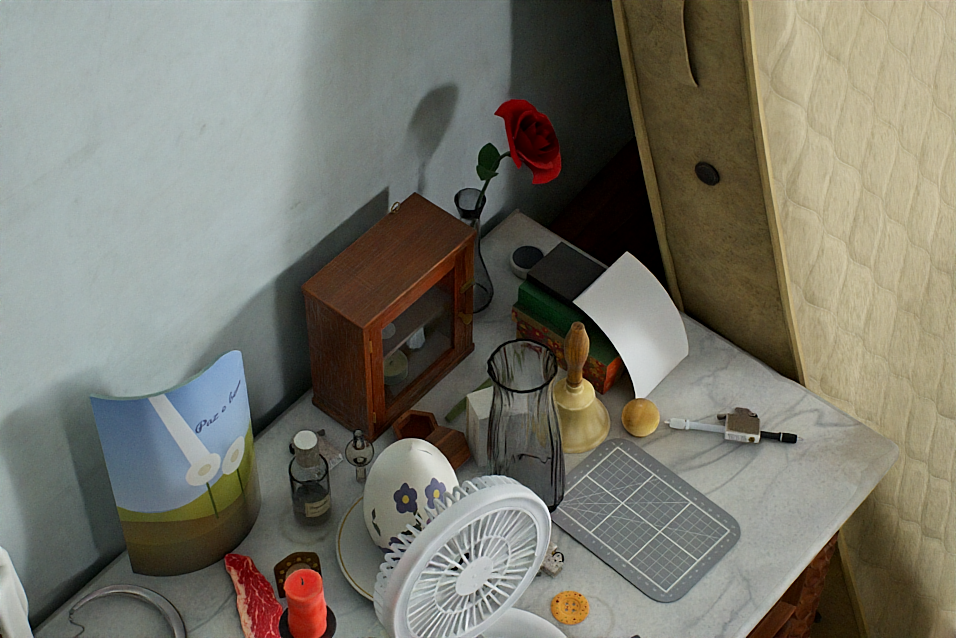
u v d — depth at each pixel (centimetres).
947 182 215.3
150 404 162.2
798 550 186.3
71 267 157.3
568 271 197.2
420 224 188.1
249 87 164.4
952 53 206.9
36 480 169.6
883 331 211.5
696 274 202.4
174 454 168.6
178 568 182.5
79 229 155.4
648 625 180.5
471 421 189.5
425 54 185.5
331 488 190.5
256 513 187.3
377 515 176.9
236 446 175.4
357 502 187.3
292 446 192.5
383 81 181.8
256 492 185.7
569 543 186.5
